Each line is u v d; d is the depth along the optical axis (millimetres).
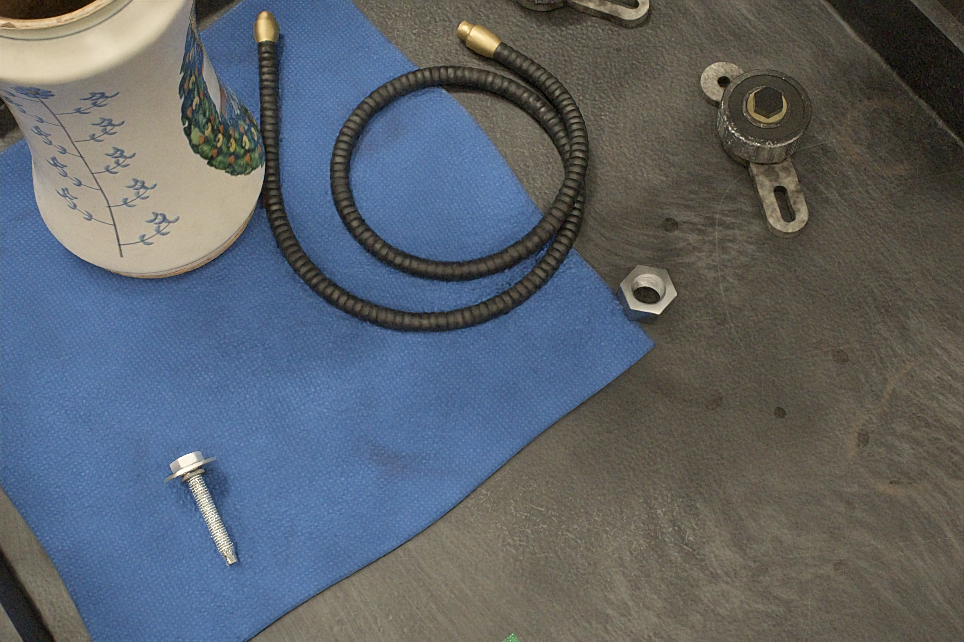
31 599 830
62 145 776
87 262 911
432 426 866
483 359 882
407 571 834
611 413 869
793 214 913
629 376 878
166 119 779
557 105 936
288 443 863
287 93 956
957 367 877
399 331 890
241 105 895
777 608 823
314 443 863
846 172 929
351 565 834
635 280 885
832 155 934
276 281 904
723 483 851
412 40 973
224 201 867
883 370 877
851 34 969
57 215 863
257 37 958
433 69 947
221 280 905
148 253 864
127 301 900
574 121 923
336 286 891
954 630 816
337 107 952
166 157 805
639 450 860
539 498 850
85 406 874
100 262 876
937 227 913
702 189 926
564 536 841
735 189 926
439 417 868
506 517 845
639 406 871
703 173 931
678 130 943
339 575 832
